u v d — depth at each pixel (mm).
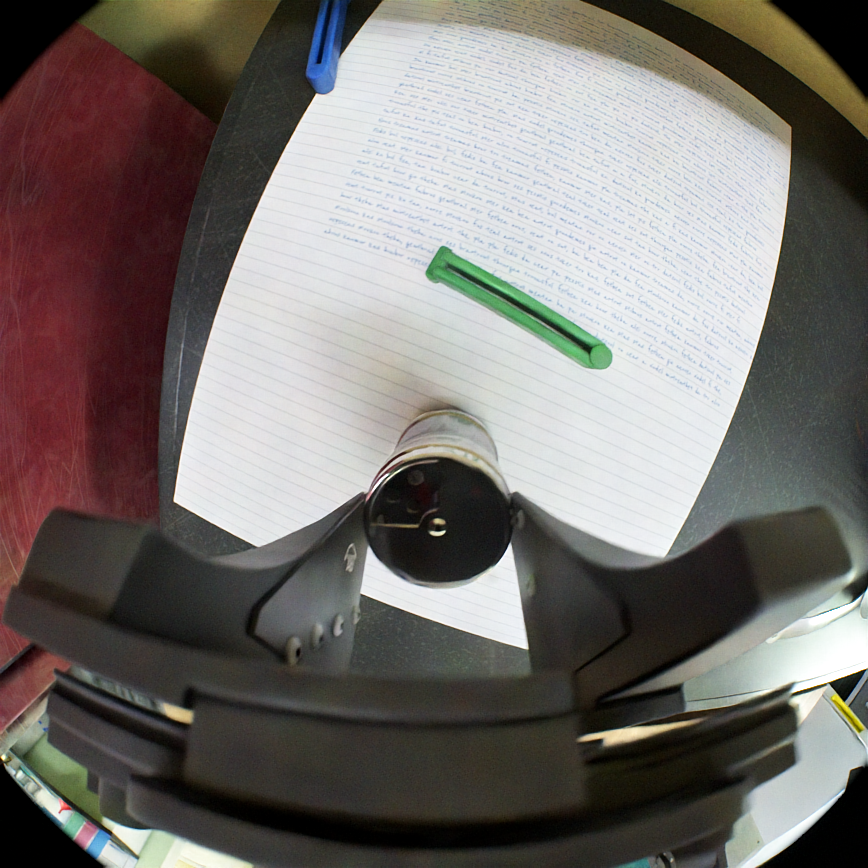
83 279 247
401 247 196
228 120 184
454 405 210
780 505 208
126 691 1398
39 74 93
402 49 171
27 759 1034
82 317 259
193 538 236
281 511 227
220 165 190
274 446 219
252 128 185
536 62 168
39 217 173
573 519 217
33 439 224
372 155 187
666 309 193
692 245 184
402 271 198
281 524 228
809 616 224
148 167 272
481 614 232
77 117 159
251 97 180
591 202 185
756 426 201
